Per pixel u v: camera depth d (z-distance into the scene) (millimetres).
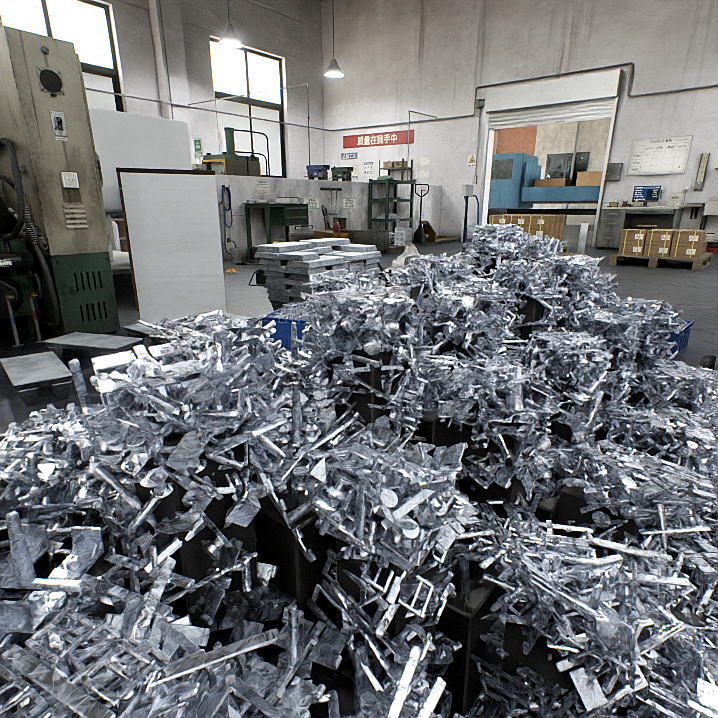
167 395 528
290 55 12257
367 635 621
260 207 7283
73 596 495
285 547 664
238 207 7476
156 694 360
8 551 565
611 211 9204
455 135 11301
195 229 3649
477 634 751
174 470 522
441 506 573
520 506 846
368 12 11940
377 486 574
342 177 9587
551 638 644
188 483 501
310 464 679
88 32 9018
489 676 740
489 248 1490
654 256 6976
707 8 8293
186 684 367
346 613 647
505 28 10175
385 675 636
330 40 12759
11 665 415
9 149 2835
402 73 11753
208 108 10844
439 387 955
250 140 11976
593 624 662
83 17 8923
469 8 10515
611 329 1348
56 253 3064
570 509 986
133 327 3111
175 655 427
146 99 9516
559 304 1561
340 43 12599
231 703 446
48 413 871
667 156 9008
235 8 10922
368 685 578
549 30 9708
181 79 10021
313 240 4389
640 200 9271
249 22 11240
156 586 446
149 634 466
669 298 4768
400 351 775
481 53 10563
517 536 756
